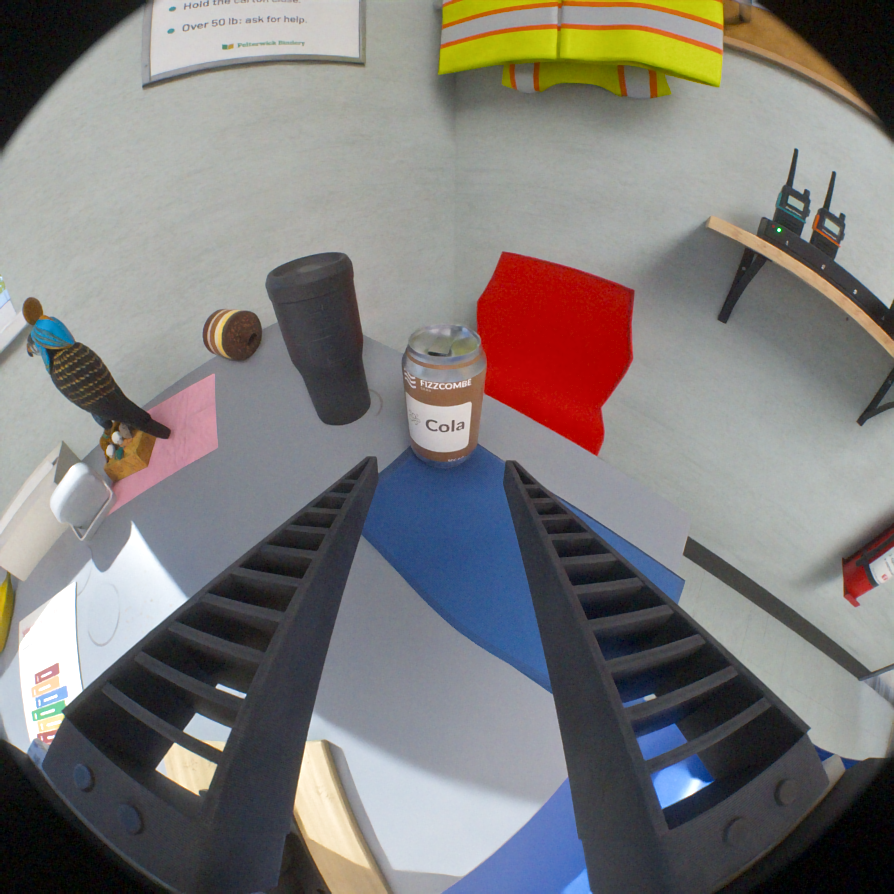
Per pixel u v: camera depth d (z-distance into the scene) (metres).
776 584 0.645
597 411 0.711
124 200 0.194
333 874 0.053
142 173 0.189
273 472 0.288
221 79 0.161
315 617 0.053
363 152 0.474
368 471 0.103
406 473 0.288
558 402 0.773
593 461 0.301
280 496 0.270
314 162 0.419
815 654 0.490
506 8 0.171
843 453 0.350
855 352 0.249
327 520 0.077
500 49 0.268
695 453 0.724
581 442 0.692
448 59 0.329
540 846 0.178
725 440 0.632
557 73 0.299
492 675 0.175
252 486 0.276
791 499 0.523
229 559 0.222
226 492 0.269
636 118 0.323
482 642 0.189
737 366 0.517
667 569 0.218
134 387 0.380
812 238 0.191
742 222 0.329
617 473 0.290
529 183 0.593
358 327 0.273
